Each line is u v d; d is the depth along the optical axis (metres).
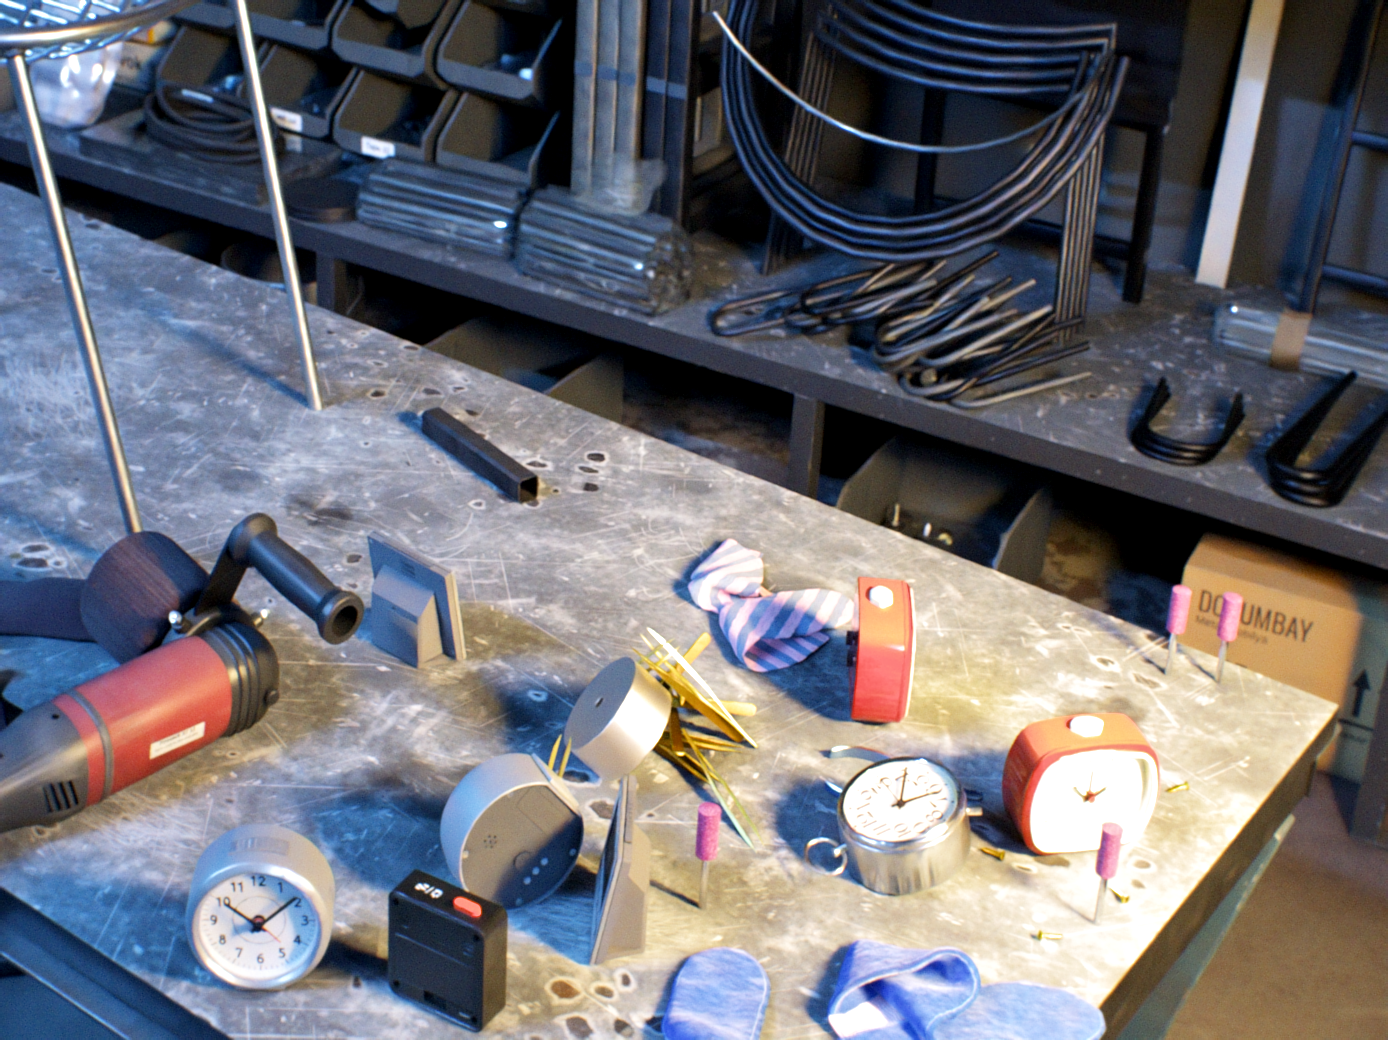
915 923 1.566
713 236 3.846
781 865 1.618
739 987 1.483
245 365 2.356
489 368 4.222
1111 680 1.880
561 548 2.032
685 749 1.747
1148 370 3.426
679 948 1.525
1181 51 3.512
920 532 3.793
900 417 3.295
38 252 2.610
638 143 3.593
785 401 4.379
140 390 2.284
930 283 3.310
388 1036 1.428
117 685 1.627
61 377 2.301
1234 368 3.453
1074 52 3.573
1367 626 3.177
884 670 1.745
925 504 3.855
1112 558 3.865
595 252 3.504
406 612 1.817
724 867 1.612
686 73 3.484
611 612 1.933
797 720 1.795
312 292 4.044
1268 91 3.729
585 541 2.047
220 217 3.882
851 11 3.552
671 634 1.905
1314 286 3.633
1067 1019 1.473
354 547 2.011
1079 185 3.408
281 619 1.889
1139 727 1.816
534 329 4.181
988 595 2.001
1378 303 3.755
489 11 3.959
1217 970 2.861
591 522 2.082
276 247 4.274
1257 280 3.853
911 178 4.136
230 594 1.716
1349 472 3.073
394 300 4.727
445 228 3.689
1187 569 3.287
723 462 4.116
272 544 1.674
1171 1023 1.995
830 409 4.357
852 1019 1.461
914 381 3.307
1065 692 1.858
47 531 2.003
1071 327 3.503
